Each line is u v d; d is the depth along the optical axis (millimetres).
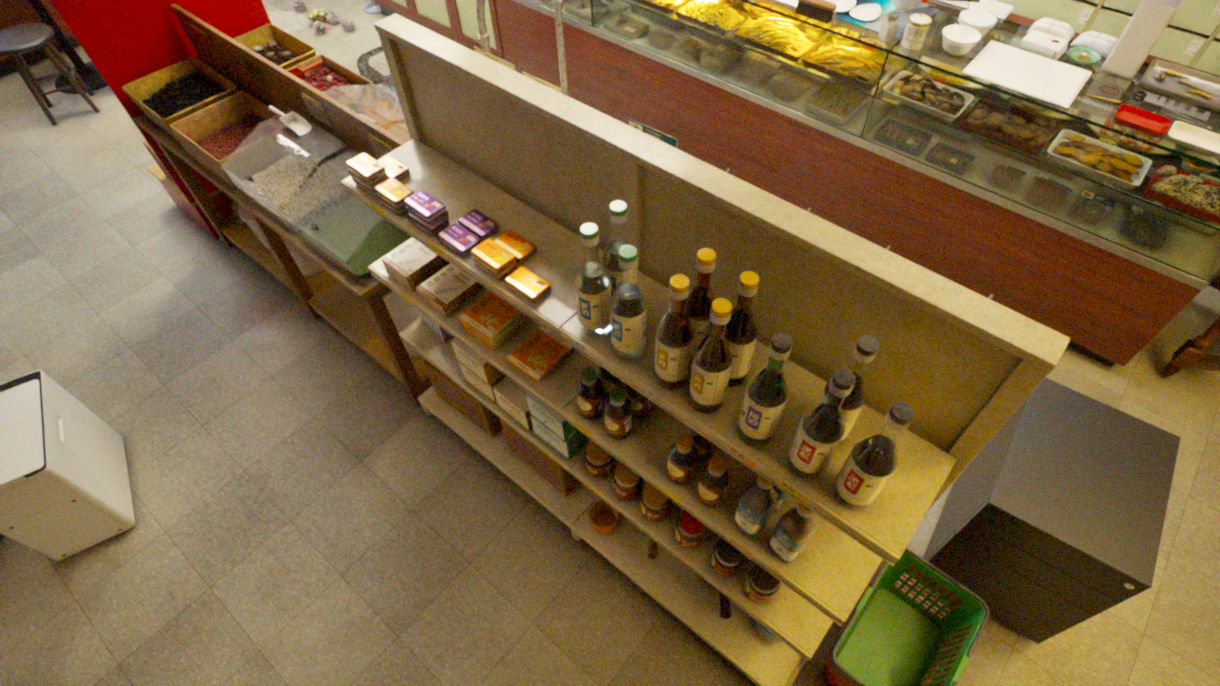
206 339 2834
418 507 2354
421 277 1890
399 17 1618
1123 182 2243
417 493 2388
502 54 3989
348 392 2661
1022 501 1724
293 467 2455
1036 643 2063
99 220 3310
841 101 2844
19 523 2040
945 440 1238
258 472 2443
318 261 2138
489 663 2037
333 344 2813
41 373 2177
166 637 2089
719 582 1693
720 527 1453
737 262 1308
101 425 2405
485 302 1785
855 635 2027
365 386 2678
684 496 1498
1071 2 3255
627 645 2066
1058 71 2346
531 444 2118
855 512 1157
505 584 2185
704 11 2939
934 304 1032
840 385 984
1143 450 1814
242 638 2086
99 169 3564
